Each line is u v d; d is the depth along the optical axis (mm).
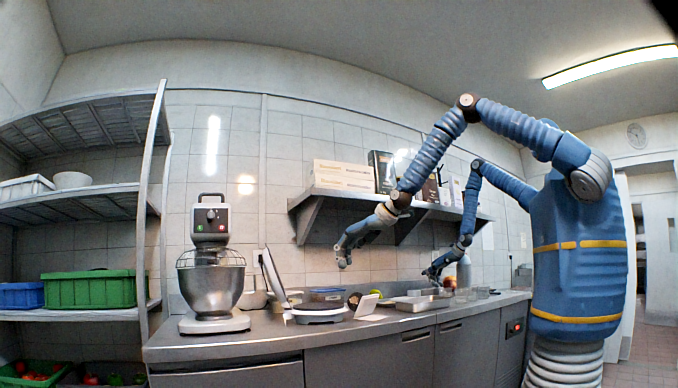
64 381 615
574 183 491
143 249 697
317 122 1432
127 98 664
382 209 900
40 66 500
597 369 529
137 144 1006
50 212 687
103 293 679
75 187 634
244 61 1236
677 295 1303
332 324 895
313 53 1411
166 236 1114
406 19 1042
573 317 544
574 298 539
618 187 1483
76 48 700
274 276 851
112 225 995
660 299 1695
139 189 679
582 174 432
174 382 622
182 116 1117
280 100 1337
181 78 1092
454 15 922
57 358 833
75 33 578
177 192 1131
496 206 2200
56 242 853
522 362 1405
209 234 769
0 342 539
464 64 1368
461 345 1086
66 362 781
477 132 2139
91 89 855
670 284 1477
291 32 1191
